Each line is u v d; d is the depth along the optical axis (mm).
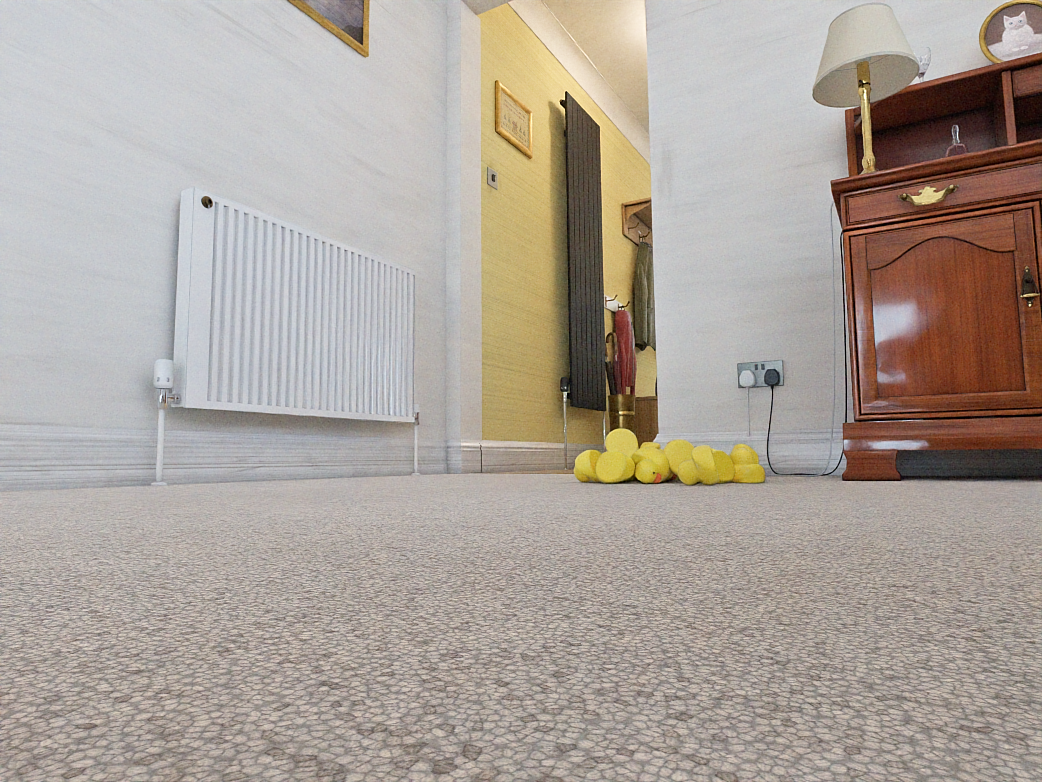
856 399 1639
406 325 2527
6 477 1440
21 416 1488
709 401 2305
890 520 613
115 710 160
